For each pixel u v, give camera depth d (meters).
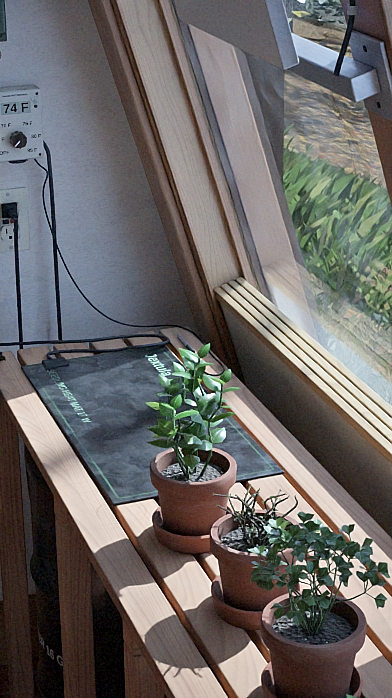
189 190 2.391
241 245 2.447
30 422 2.143
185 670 1.560
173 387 1.752
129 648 1.699
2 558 2.493
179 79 2.314
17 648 2.557
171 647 1.600
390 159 1.371
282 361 2.236
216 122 2.341
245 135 2.166
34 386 2.257
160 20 2.267
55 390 2.241
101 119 2.471
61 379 2.280
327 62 1.349
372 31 1.282
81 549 2.001
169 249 2.606
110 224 2.548
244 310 2.363
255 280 2.479
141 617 1.657
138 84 2.300
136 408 2.177
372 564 1.407
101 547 1.804
